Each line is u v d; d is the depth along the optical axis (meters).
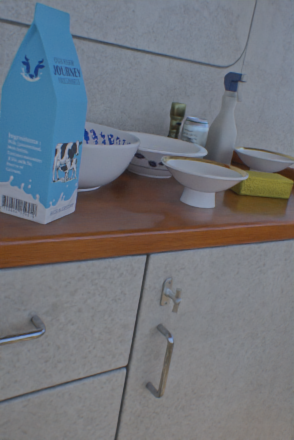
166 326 0.774
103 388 0.738
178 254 0.736
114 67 1.185
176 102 1.231
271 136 1.598
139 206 0.776
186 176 0.791
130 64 1.207
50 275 0.614
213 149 1.256
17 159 0.608
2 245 0.550
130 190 0.868
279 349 0.998
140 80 1.239
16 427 0.665
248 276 0.857
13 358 0.624
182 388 0.852
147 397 0.805
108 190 0.841
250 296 0.880
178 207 0.812
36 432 0.689
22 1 1.011
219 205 0.873
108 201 0.774
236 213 0.839
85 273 0.645
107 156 0.744
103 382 0.733
